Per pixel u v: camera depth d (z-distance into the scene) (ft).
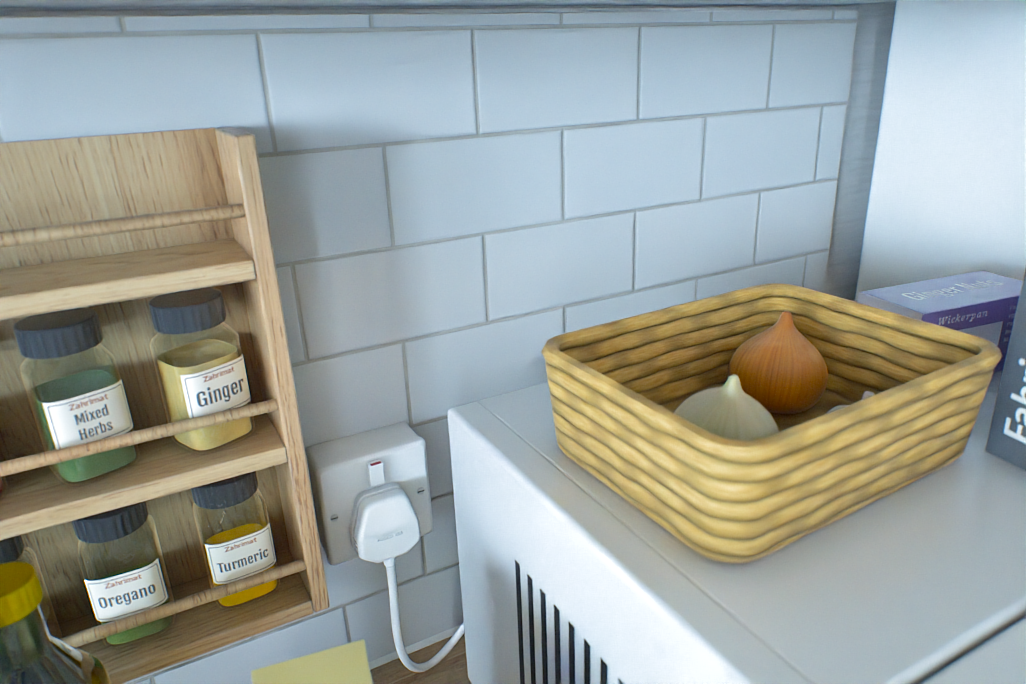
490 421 1.665
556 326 2.106
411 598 2.153
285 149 1.605
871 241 2.496
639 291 2.216
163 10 1.417
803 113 2.319
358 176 1.700
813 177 2.429
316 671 1.252
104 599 1.524
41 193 1.401
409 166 1.751
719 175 2.229
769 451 1.061
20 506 1.370
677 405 1.656
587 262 2.090
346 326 1.798
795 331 1.560
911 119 2.286
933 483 1.368
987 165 2.116
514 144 1.867
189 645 1.583
